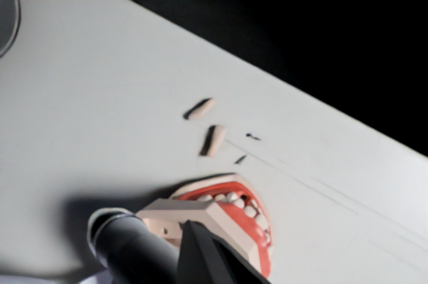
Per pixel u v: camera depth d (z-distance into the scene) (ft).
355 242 0.935
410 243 0.926
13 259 1.000
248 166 0.945
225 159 0.948
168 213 0.689
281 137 0.936
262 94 0.935
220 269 0.238
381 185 0.924
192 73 0.944
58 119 0.974
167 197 0.963
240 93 0.938
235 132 0.944
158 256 0.370
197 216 0.668
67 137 0.975
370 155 0.923
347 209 0.933
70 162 0.977
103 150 0.969
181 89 0.948
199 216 0.667
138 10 0.947
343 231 0.936
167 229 0.734
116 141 0.966
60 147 0.977
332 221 0.937
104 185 0.973
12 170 0.989
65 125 0.973
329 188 0.934
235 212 0.713
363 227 0.932
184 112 0.950
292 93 0.929
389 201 0.925
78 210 0.981
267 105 0.935
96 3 0.953
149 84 0.953
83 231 0.983
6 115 0.983
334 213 0.935
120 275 0.386
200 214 0.665
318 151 0.931
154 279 0.347
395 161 0.919
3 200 0.995
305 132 0.931
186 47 0.942
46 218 0.989
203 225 0.703
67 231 0.986
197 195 0.891
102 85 0.962
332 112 0.925
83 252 0.986
